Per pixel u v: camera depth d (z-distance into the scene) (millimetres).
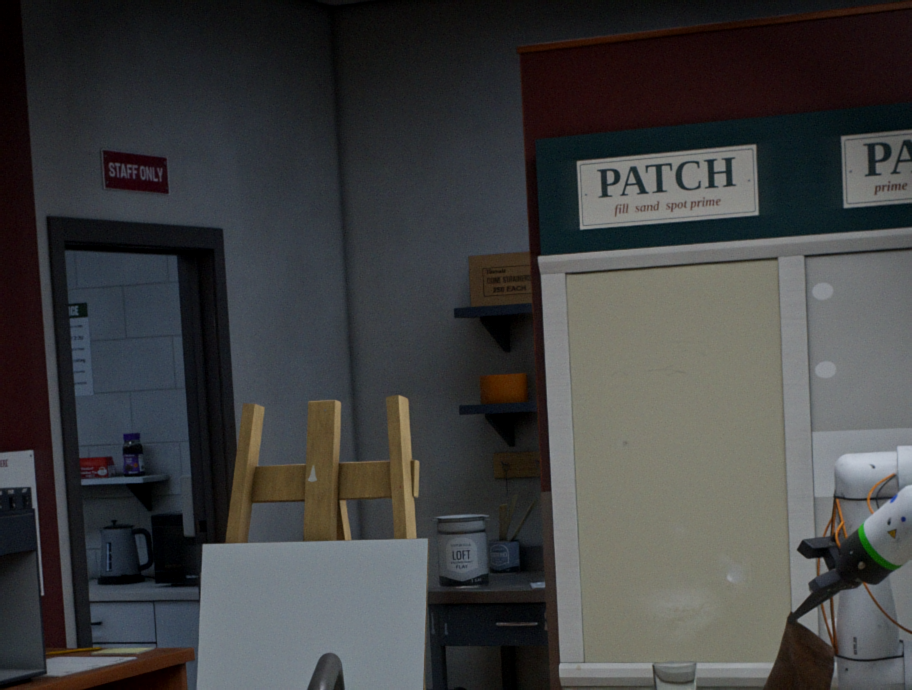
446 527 7991
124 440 9047
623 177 5904
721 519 5912
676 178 5849
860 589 4653
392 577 3767
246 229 8014
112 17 7238
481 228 8477
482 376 8333
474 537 7987
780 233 5764
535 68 6073
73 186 7031
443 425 8629
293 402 8322
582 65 6021
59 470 6950
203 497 7908
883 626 4668
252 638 3860
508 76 8367
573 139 5950
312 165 8471
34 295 6837
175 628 8541
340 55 8620
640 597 6023
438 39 8458
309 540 3849
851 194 5678
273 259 8192
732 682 5937
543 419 6179
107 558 8970
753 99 5853
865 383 5724
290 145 8315
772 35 5815
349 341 8737
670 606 5992
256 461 3931
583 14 8229
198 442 7890
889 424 5712
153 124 7457
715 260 5827
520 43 8335
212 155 7803
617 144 5905
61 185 6971
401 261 8619
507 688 8575
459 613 7924
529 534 8543
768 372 5818
